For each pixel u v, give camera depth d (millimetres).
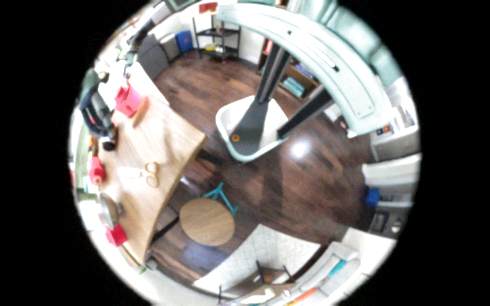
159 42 587
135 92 161
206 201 458
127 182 160
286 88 1131
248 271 721
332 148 1136
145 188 171
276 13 52
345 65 50
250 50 1060
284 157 1025
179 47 1052
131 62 105
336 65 62
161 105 212
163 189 179
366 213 1061
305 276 556
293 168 1016
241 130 747
